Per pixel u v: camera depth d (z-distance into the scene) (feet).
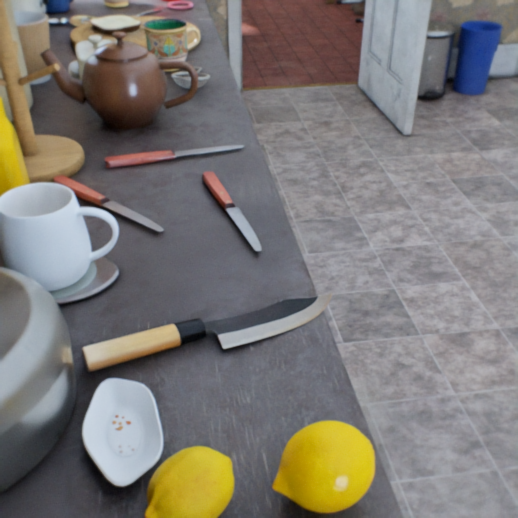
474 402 5.990
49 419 1.690
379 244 8.198
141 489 1.660
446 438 5.641
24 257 2.173
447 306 7.159
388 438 5.632
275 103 12.250
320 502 1.506
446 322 6.932
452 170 9.930
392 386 6.144
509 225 8.591
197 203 2.891
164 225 2.732
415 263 7.850
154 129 3.574
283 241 2.633
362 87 12.740
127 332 2.160
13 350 1.606
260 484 1.672
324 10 18.016
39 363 1.625
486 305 7.180
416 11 10.061
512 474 5.352
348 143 10.755
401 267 7.778
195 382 1.970
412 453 5.504
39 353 1.639
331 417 1.858
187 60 4.582
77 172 3.133
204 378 1.984
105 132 3.532
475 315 7.034
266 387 1.954
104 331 2.164
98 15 5.541
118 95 3.386
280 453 1.753
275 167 10.007
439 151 10.495
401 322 6.925
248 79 13.356
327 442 1.522
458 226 8.568
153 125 3.620
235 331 2.127
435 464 5.416
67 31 5.128
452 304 7.190
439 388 6.130
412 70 10.395
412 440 5.618
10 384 1.552
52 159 3.104
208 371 2.009
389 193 9.321
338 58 14.518
